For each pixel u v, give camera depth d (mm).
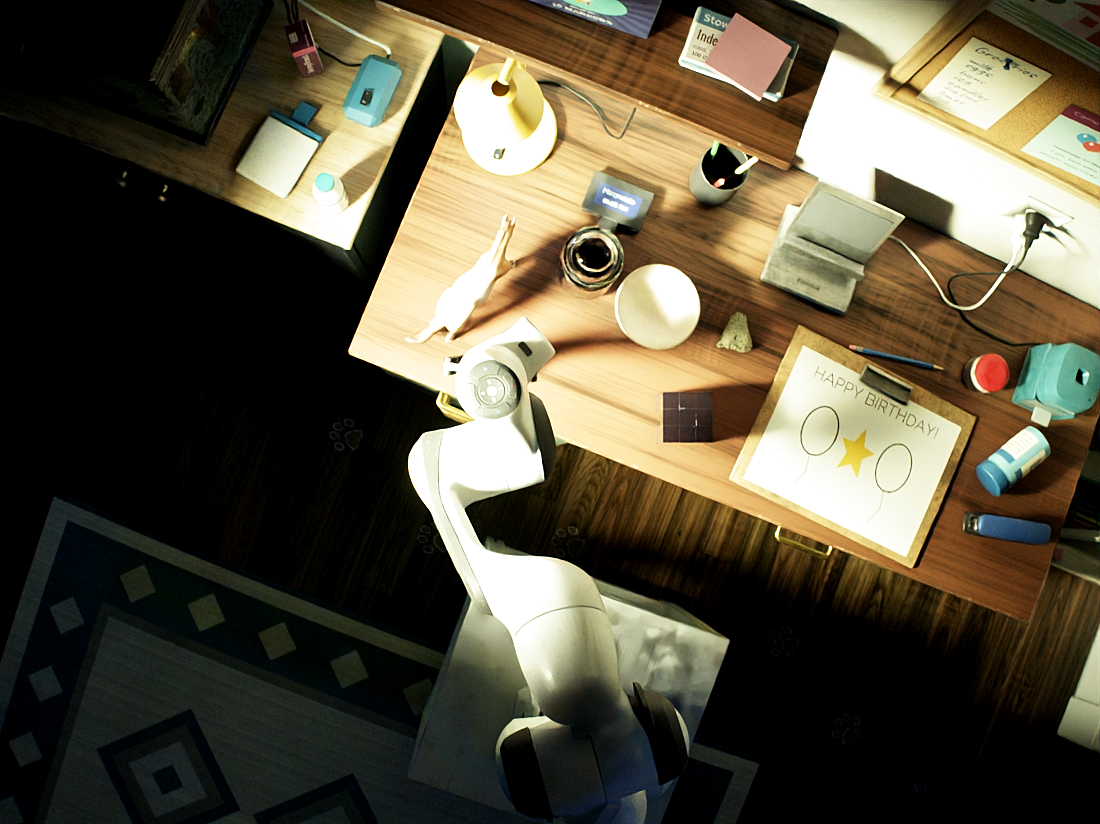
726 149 1762
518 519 2536
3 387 2464
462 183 1809
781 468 1817
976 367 1801
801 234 1796
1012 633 2607
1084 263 1719
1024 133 1360
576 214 1820
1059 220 1589
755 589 2567
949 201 1722
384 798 2479
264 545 2493
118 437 2480
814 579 2578
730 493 1815
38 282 2482
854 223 1719
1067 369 1715
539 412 1430
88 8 1435
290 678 2478
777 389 1823
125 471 2477
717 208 1837
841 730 2565
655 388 1815
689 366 1821
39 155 2168
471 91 1495
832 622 2576
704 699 1960
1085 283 1801
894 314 1850
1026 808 2589
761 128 1314
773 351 1832
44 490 2460
